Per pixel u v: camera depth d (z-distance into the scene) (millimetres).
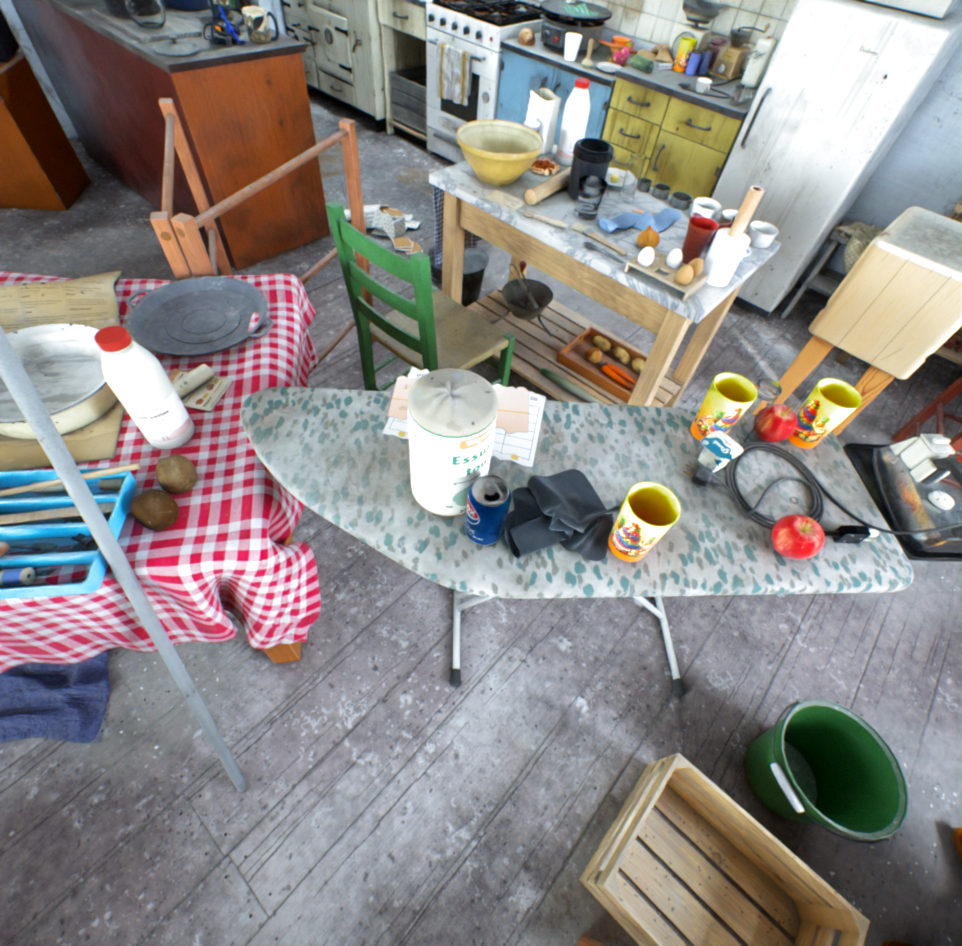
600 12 2745
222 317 1246
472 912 1185
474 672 1519
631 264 1404
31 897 1139
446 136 3480
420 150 3759
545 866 1248
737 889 1254
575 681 1528
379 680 1482
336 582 1655
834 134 2101
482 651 1560
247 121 2266
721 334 2672
